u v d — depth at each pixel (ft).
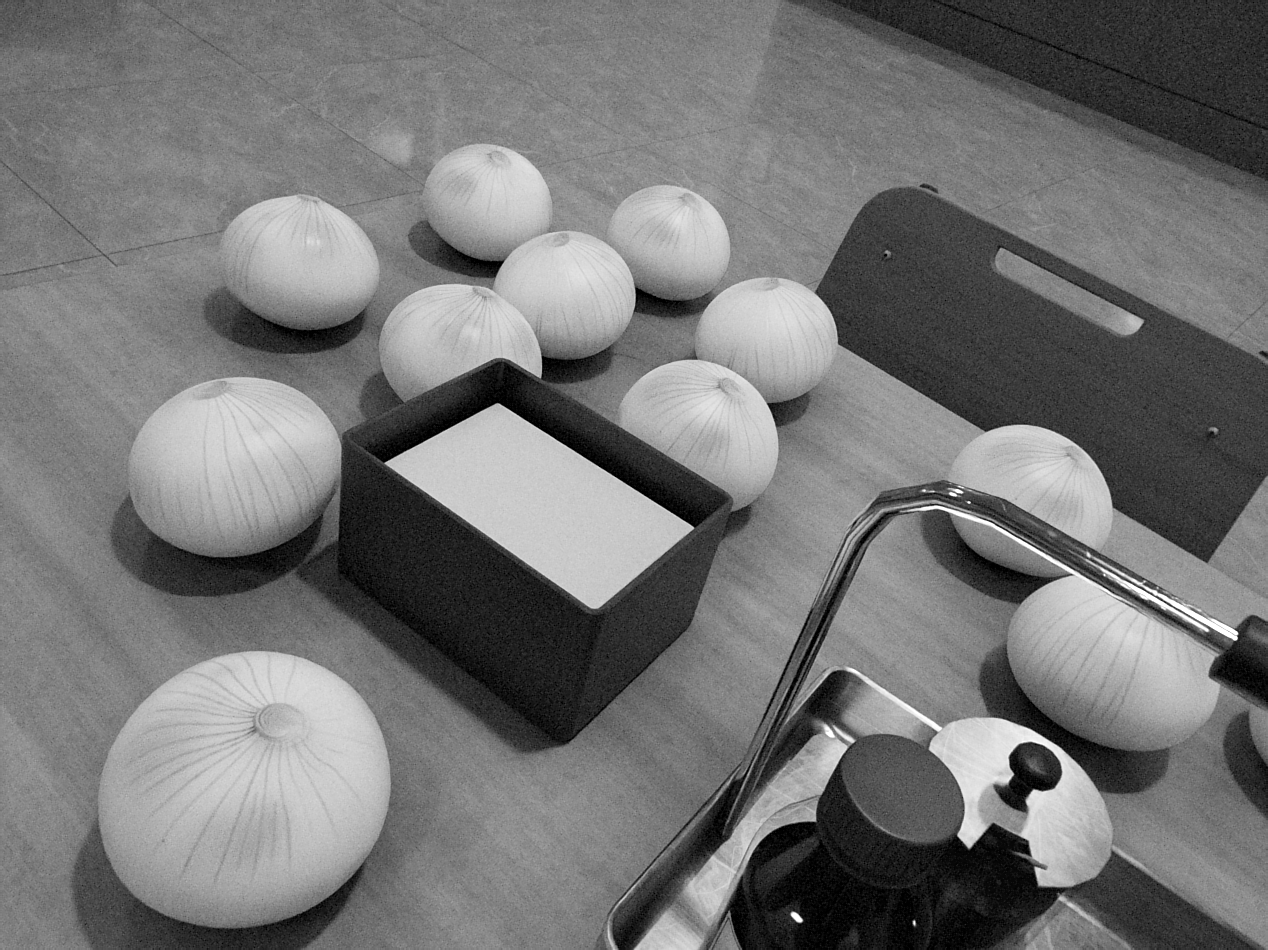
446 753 1.285
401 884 1.141
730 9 15.072
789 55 13.719
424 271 2.225
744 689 1.469
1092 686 1.387
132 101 8.379
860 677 1.365
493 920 1.130
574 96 10.685
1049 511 1.656
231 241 1.807
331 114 9.009
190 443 1.323
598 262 1.926
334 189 7.883
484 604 1.291
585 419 1.500
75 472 1.537
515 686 1.327
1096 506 1.681
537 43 11.858
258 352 1.869
